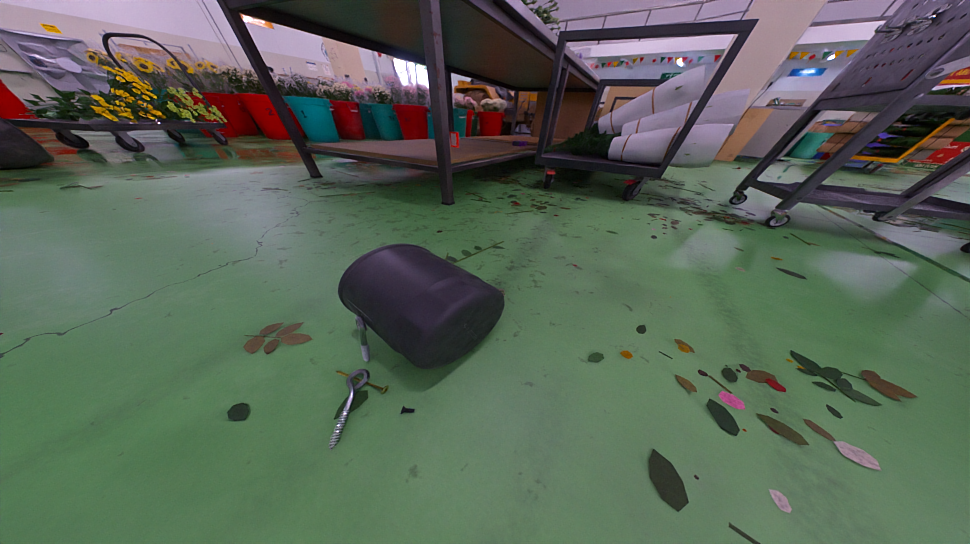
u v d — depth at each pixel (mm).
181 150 1849
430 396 323
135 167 1318
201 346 371
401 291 283
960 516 245
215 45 6452
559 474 258
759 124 2979
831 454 288
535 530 222
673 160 1027
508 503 237
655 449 283
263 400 308
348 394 320
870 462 281
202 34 6222
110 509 220
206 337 386
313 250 641
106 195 920
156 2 5563
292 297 478
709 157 953
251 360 355
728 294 564
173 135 2132
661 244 790
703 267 670
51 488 229
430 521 223
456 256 653
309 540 210
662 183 1694
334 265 584
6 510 216
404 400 317
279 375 337
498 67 1710
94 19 5155
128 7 5356
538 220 926
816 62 7817
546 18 1187
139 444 262
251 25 6727
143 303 443
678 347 416
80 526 210
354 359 365
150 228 703
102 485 233
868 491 259
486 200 1119
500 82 2341
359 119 3097
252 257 596
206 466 249
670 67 9586
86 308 426
